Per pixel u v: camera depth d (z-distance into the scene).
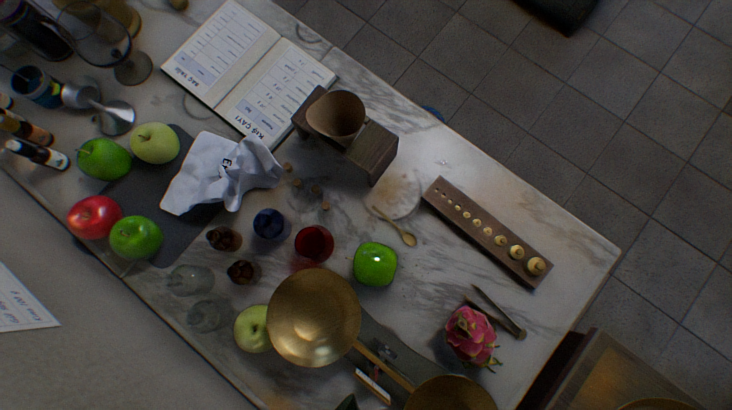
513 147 1.580
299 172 0.682
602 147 1.569
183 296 0.642
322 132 0.553
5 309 0.412
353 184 0.674
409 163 0.680
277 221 0.664
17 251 0.521
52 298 0.487
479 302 0.626
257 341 0.561
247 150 0.651
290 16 0.751
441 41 1.694
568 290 0.626
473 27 1.704
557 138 1.583
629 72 1.636
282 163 0.686
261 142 0.632
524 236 0.646
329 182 0.676
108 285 0.616
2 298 0.423
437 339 0.615
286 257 0.650
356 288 0.636
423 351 0.612
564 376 0.570
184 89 0.720
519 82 1.641
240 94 0.702
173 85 0.726
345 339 0.504
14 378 0.349
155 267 0.653
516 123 1.602
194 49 0.724
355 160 0.594
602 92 1.621
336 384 0.605
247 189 0.666
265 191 0.676
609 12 1.701
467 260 0.641
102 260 0.659
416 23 1.717
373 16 1.731
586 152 1.567
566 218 0.651
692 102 1.599
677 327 1.417
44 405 0.347
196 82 0.709
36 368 0.376
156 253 0.638
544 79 1.641
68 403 0.367
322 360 0.496
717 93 1.604
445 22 1.714
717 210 1.501
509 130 1.596
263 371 0.613
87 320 0.499
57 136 0.711
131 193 0.678
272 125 0.687
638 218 1.504
